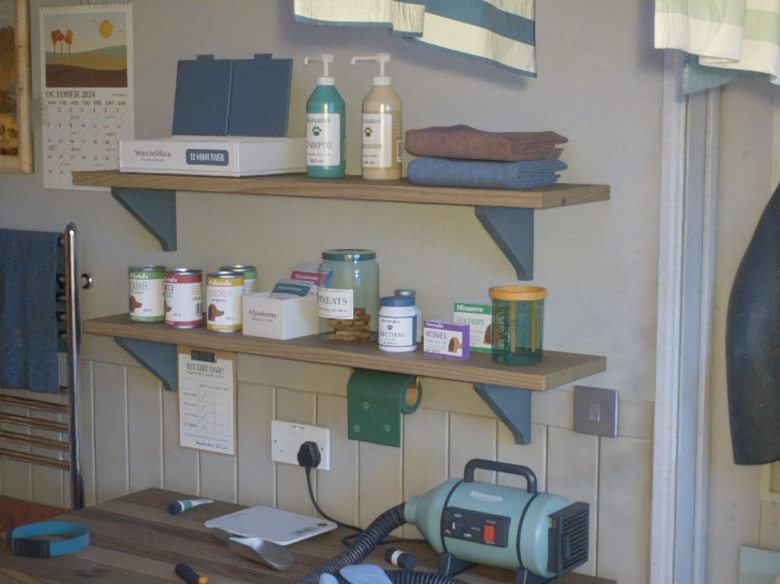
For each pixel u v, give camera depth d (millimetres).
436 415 2859
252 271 3000
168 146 2852
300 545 2874
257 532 2896
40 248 3269
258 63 2924
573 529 2600
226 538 2830
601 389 2644
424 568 2737
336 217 2944
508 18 1419
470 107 2745
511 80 2691
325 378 3001
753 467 2614
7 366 3357
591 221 2630
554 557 2568
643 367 2603
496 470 2667
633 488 2638
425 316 2849
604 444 2662
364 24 1212
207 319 2909
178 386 3221
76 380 3268
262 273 3065
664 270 2539
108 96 3248
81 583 2647
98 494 3406
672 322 2548
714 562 2675
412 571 2601
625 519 2654
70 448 3294
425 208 2824
